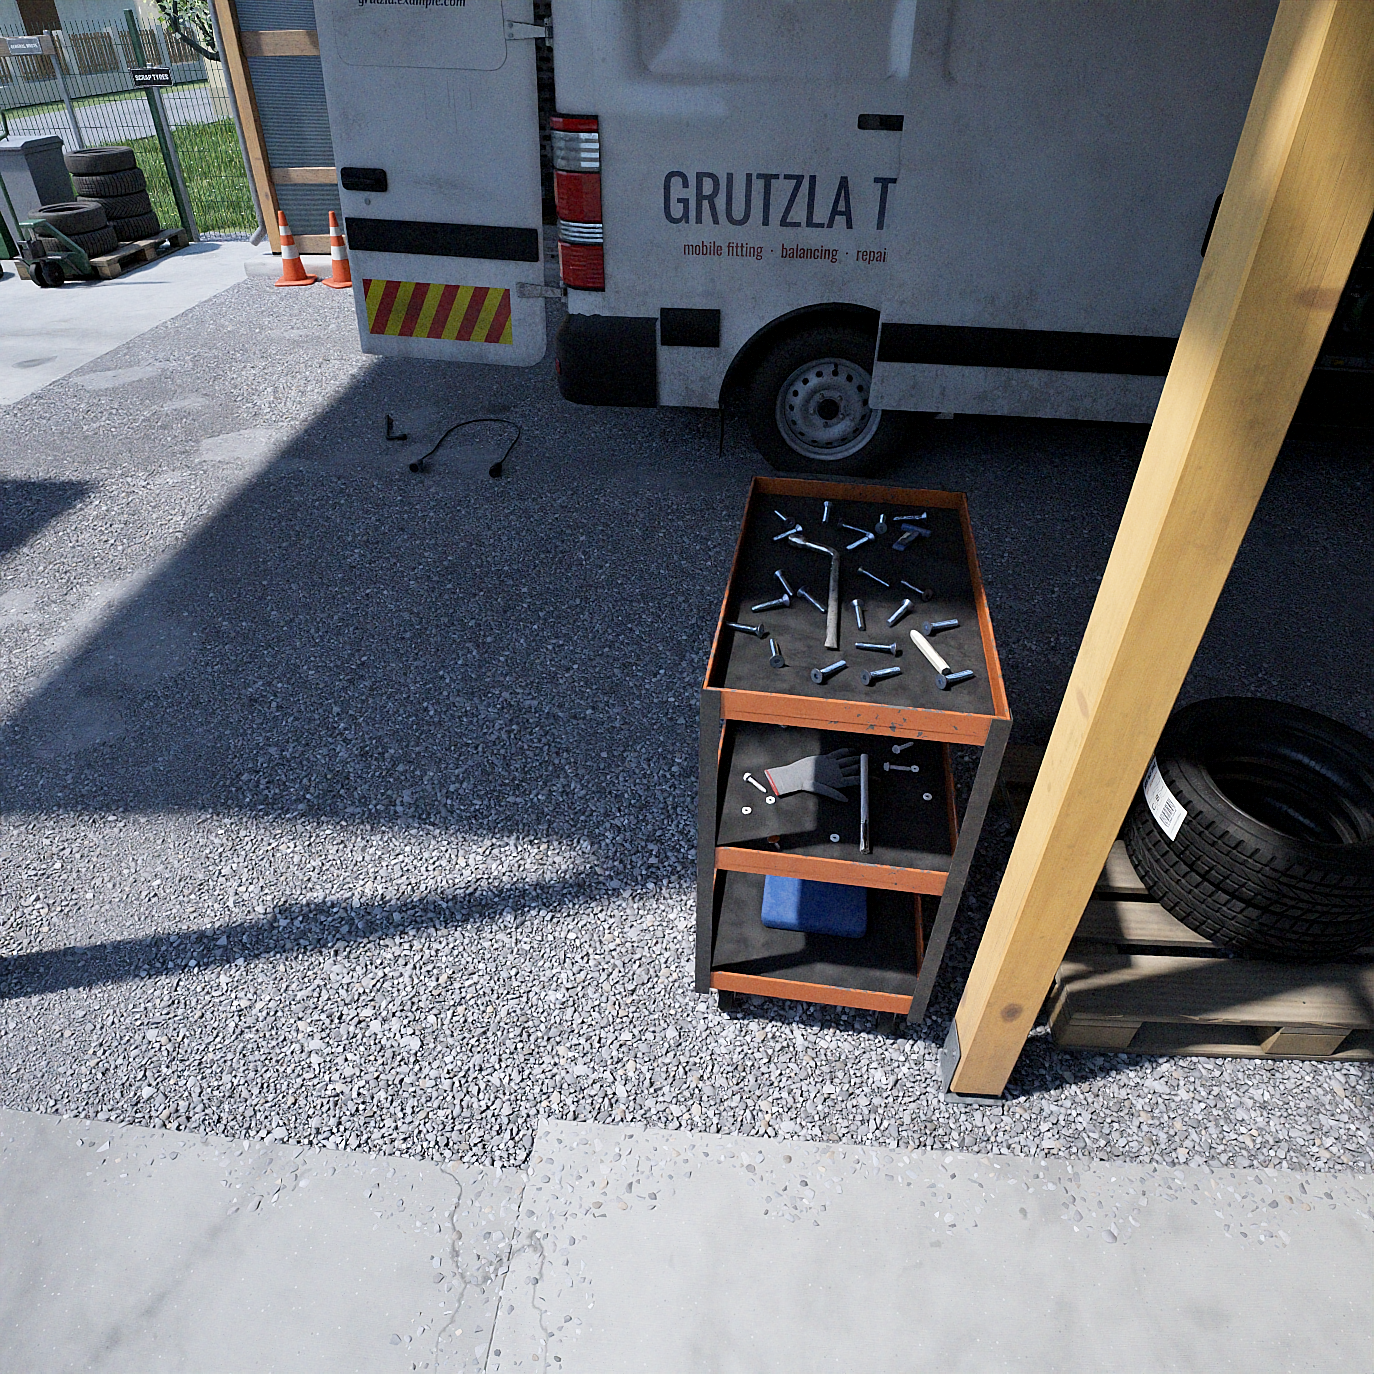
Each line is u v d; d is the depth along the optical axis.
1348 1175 1.612
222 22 6.009
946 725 1.295
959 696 1.368
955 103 2.903
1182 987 1.778
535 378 4.987
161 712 2.650
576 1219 1.558
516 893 2.133
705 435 4.370
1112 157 2.946
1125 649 1.074
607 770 2.480
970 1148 1.668
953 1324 1.431
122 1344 1.380
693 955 2.014
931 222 3.118
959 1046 1.679
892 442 3.749
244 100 6.304
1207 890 1.811
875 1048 1.829
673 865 2.217
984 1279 1.485
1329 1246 1.516
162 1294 1.441
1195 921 1.865
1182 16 2.732
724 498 3.821
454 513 3.687
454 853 2.231
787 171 3.138
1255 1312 1.437
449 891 2.135
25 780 2.408
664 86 3.019
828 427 3.772
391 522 3.618
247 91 6.268
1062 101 2.873
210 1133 1.663
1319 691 2.805
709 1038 1.844
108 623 3.023
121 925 2.037
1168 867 1.887
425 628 3.018
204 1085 1.736
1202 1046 1.805
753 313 3.445
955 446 4.309
